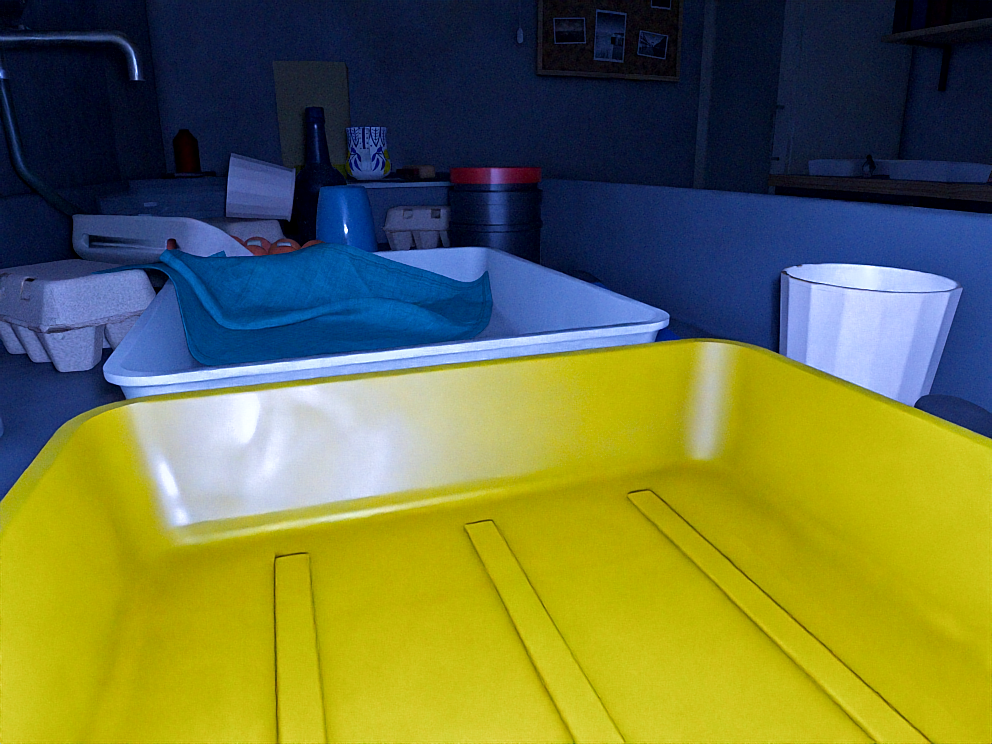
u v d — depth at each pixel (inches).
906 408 8.47
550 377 10.84
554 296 18.51
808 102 83.30
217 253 23.02
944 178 63.19
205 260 21.02
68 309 17.67
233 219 35.74
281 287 21.92
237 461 9.45
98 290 18.35
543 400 10.85
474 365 10.44
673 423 11.69
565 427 11.03
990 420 10.10
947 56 82.08
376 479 10.13
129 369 11.14
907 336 11.82
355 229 32.38
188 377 10.23
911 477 8.19
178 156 67.06
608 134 99.94
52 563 6.40
